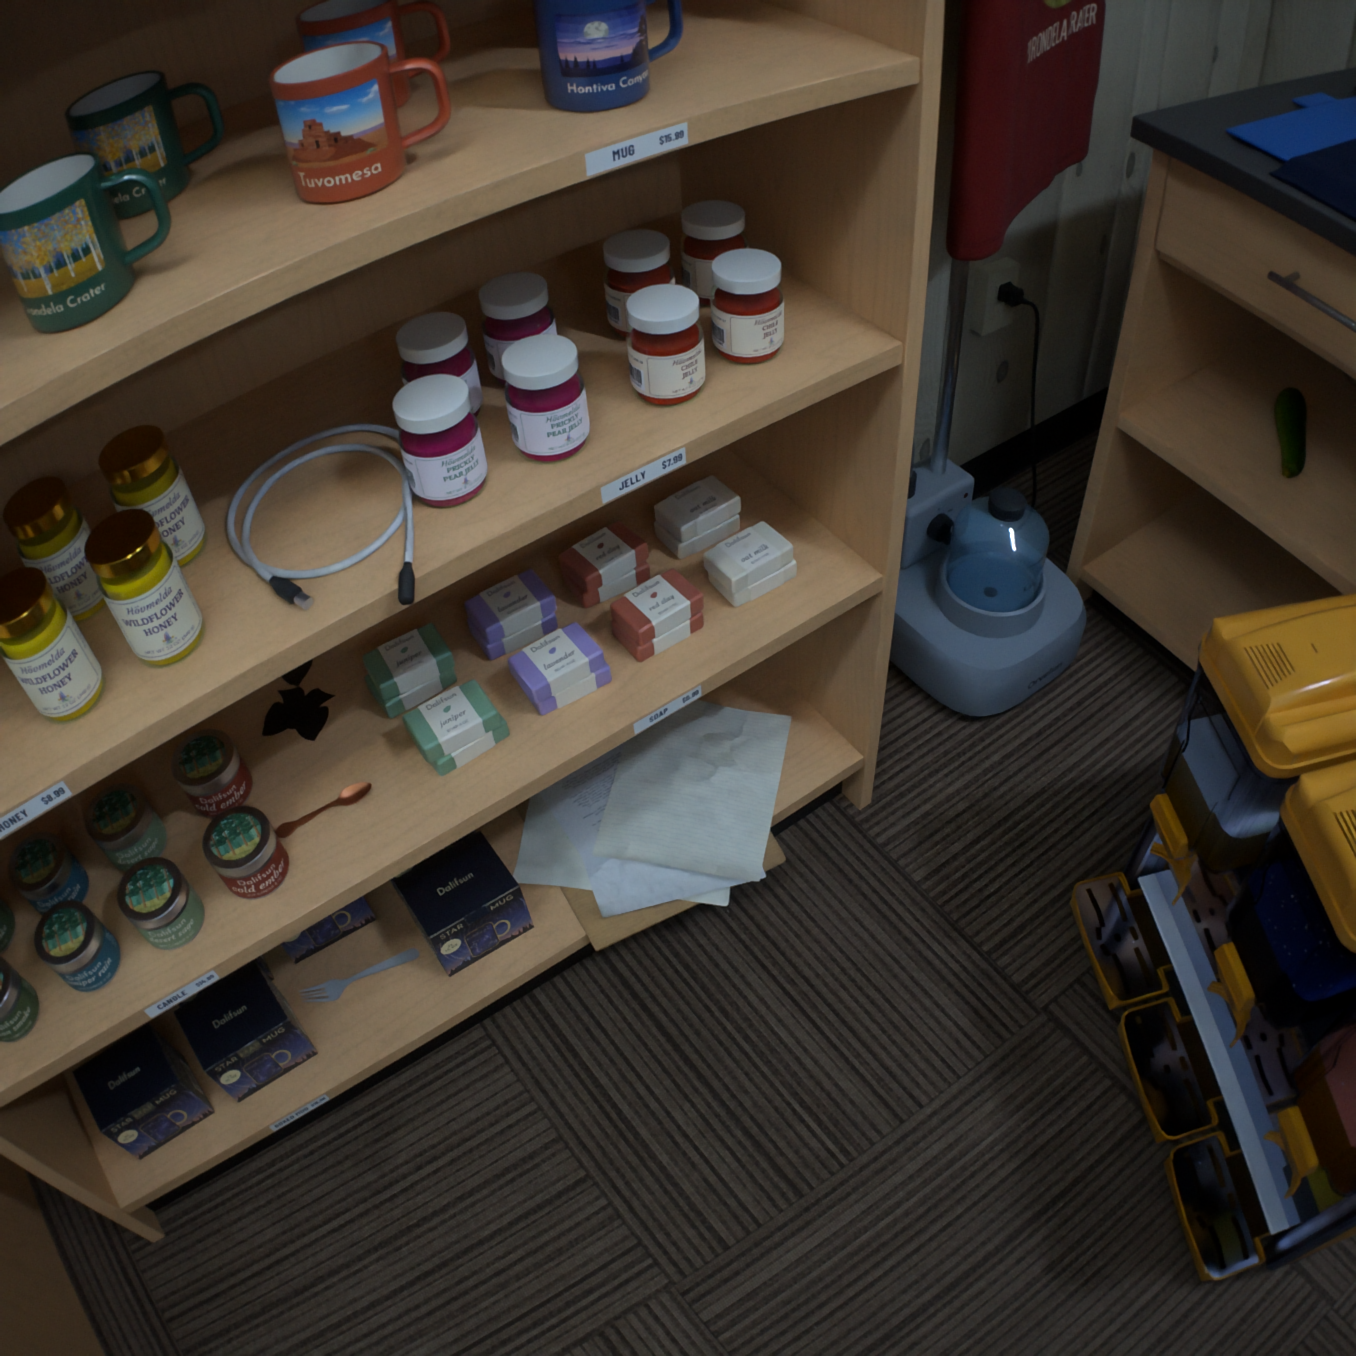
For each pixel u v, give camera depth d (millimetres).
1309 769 1025
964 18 976
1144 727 1761
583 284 1166
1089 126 1341
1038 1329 1195
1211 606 1779
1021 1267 1249
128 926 1060
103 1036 990
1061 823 1658
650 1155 1374
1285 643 1041
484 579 1345
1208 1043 1326
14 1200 1231
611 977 1537
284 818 1141
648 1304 1248
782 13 927
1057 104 1219
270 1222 1311
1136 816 1658
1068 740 1753
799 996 1508
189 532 903
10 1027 954
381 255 695
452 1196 1341
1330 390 1642
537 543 1379
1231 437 1560
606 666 1219
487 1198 1340
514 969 1408
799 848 1655
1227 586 1806
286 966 1414
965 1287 1240
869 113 933
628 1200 1337
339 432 1020
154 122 693
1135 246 1916
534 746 1188
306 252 663
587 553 1289
